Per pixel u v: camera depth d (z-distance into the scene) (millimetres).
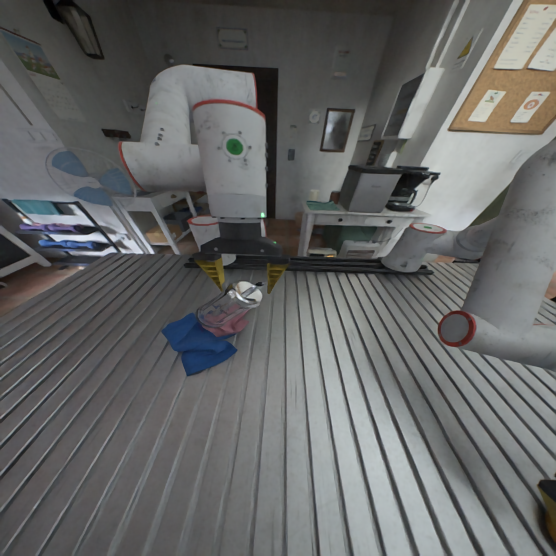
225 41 1825
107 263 771
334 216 1330
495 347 263
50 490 273
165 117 315
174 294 627
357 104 2186
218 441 320
